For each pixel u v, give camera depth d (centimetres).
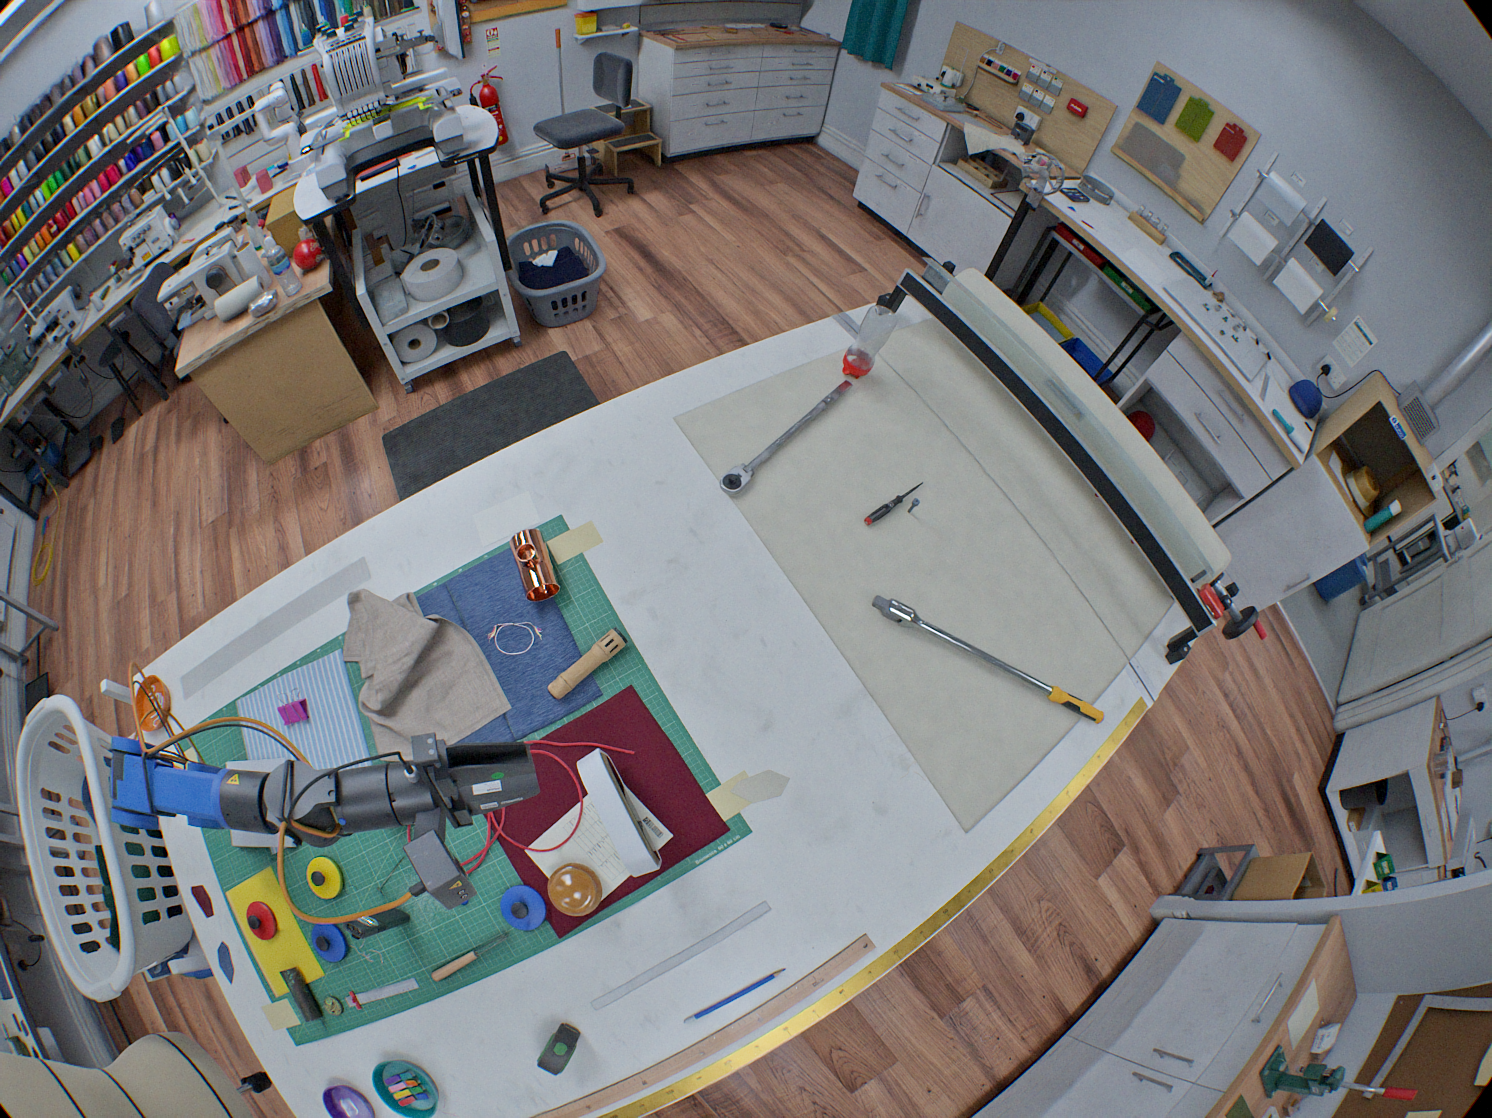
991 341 113.2
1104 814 164.1
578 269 236.9
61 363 123.1
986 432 110.3
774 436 103.3
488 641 81.0
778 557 92.6
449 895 35.0
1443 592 137.0
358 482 191.3
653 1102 53.8
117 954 41.6
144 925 42.9
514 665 79.9
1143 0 113.0
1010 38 184.6
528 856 68.3
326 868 60.9
